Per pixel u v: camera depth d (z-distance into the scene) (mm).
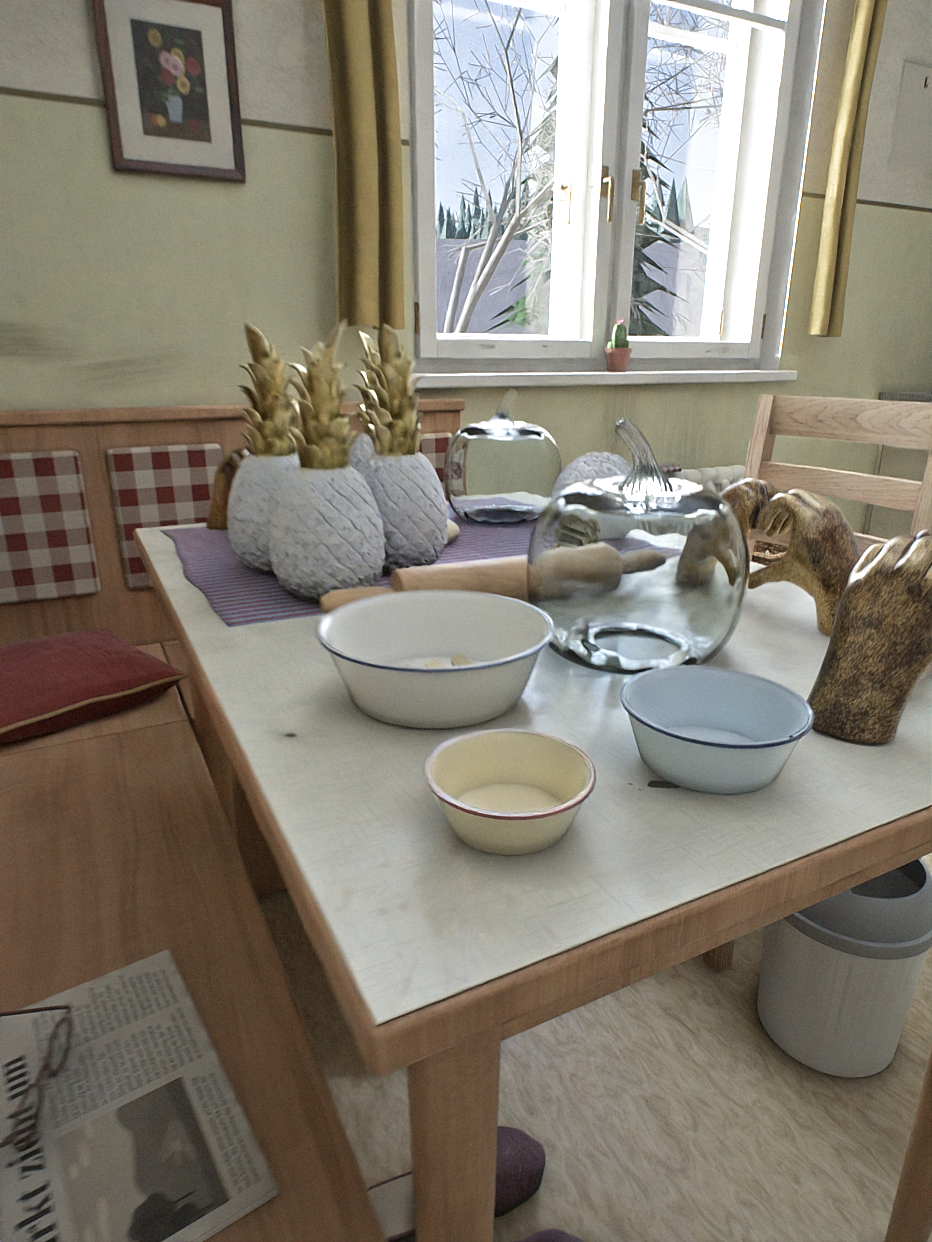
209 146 1483
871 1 1976
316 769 525
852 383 2491
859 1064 1147
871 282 2397
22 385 1470
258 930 845
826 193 2133
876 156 2259
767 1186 1008
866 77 2041
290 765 530
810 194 2187
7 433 1447
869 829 462
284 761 536
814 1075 1163
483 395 1912
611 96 1883
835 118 2152
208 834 1014
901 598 559
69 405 1515
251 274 1594
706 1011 1276
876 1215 974
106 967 794
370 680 563
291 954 1396
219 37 1436
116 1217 558
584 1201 990
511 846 429
